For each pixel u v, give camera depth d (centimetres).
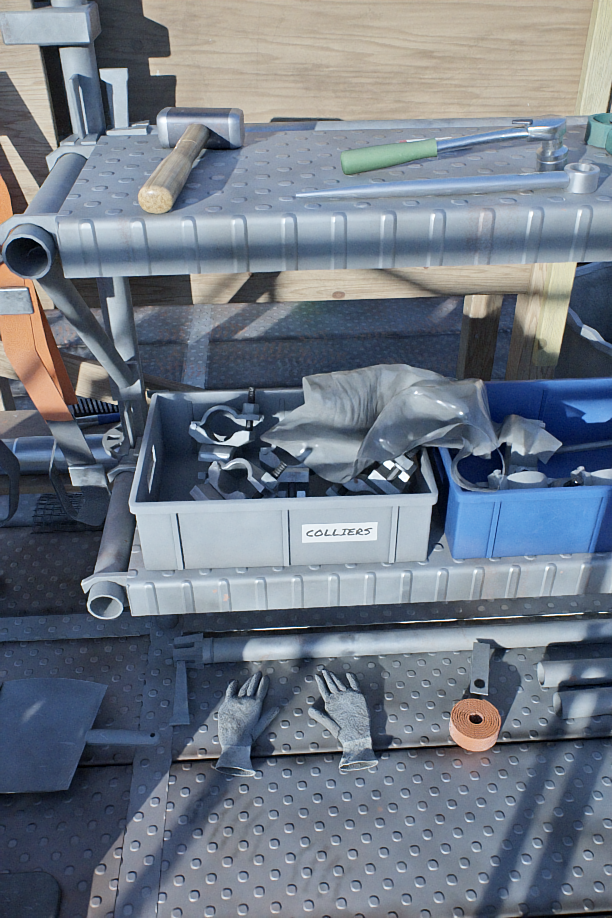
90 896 124.5
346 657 161.7
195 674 158.6
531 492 105.0
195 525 106.3
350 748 143.6
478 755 143.6
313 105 119.4
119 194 85.4
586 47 116.3
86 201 83.7
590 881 125.6
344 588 111.5
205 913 122.3
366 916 121.8
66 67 105.0
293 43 114.4
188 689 155.7
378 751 145.6
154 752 144.7
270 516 105.9
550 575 112.3
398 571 110.7
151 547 108.2
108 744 140.0
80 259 81.7
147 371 253.7
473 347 189.1
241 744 144.2
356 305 290.2
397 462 109.0
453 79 118.4
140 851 130.1
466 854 129.3
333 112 120.2
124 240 80.8
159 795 138.0
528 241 83.3
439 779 139.9
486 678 151.7
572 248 84.0
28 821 134.4
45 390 120.1
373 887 125.2
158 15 111.4
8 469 136.0
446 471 110.4
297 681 157.0
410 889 124.9
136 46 113.5
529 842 130.8
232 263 82.9
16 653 163.2
